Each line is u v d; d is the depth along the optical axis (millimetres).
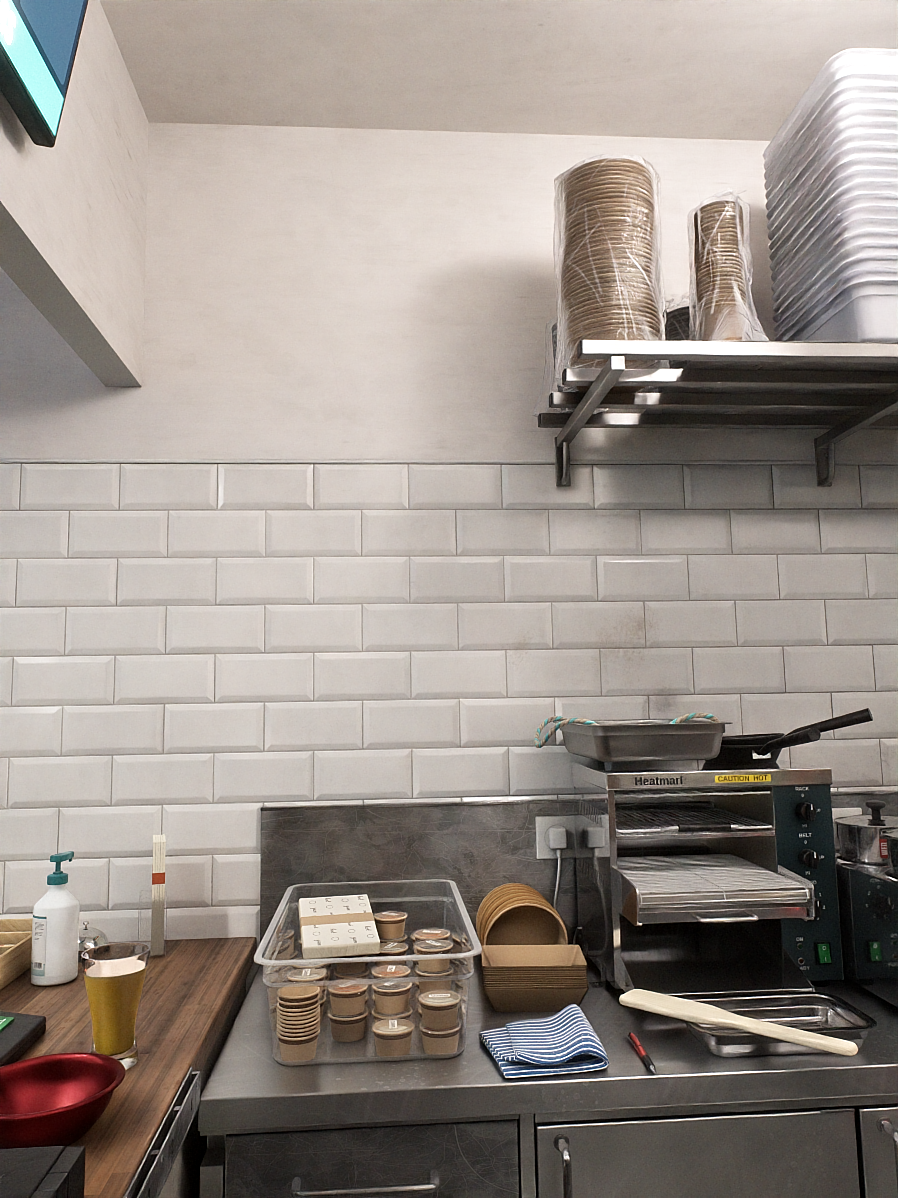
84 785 1745
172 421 1845
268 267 1901
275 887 1734
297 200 1925
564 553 1877
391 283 1917
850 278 1500
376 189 1941
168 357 1861
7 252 1292
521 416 1902
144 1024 1264
